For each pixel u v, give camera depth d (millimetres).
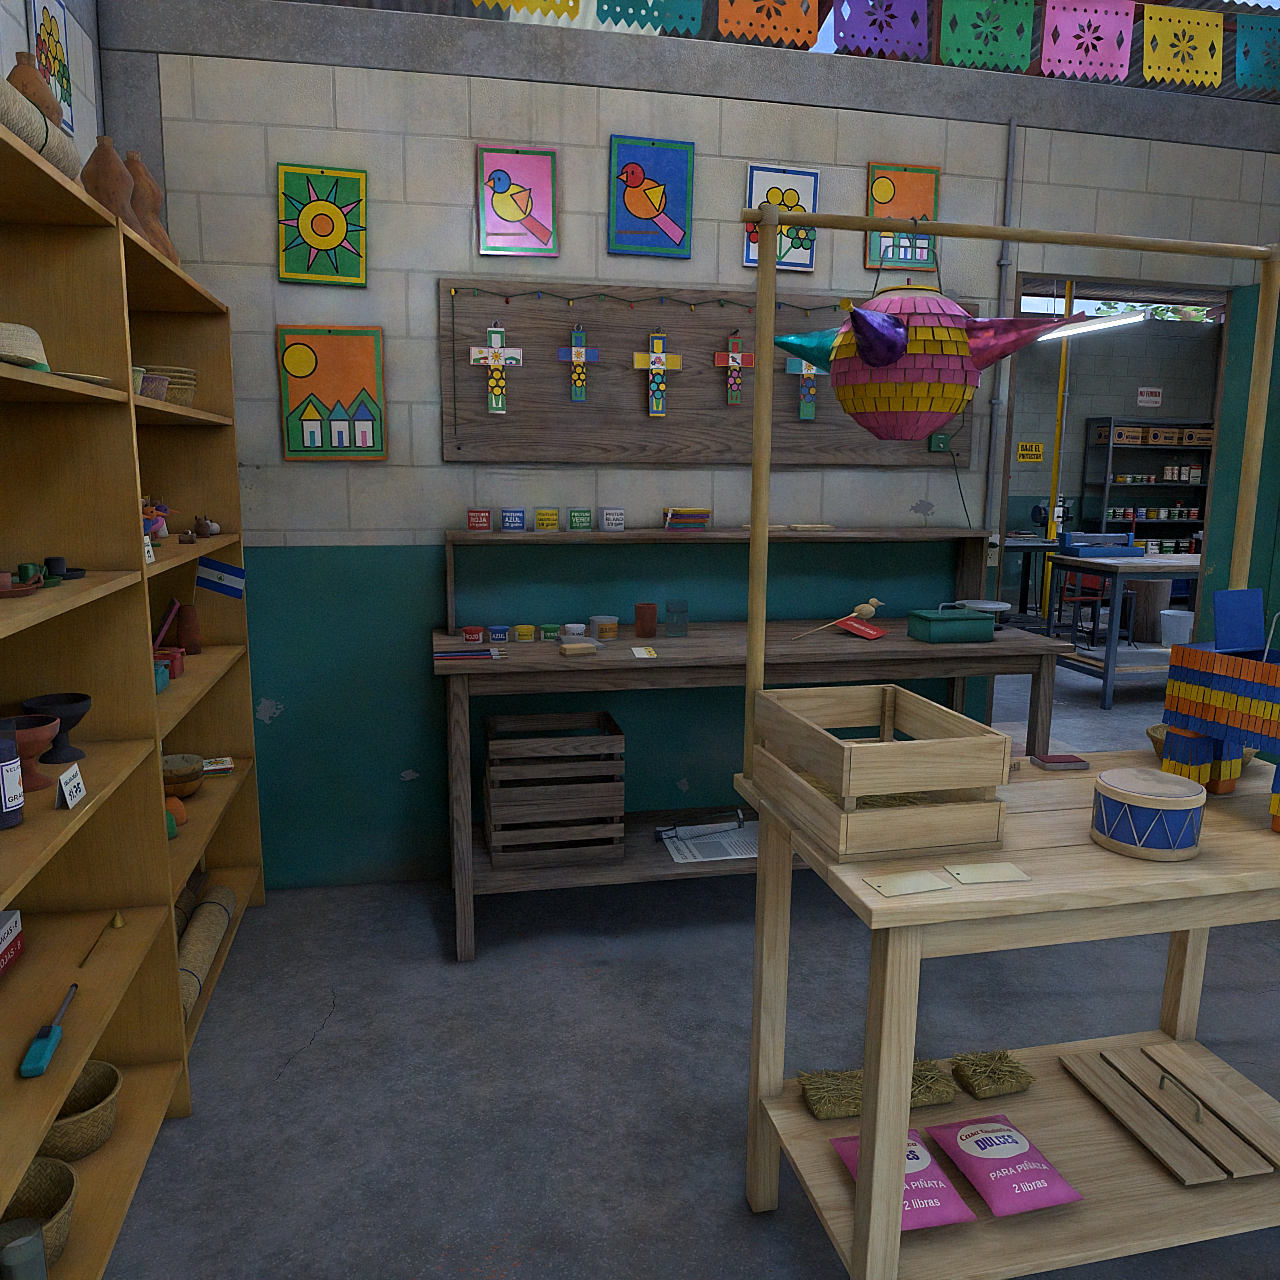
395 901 3245
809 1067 2359
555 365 3186
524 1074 2323
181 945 2444
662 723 3498
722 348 3287
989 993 2698
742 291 3289
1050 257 3492
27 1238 1453
